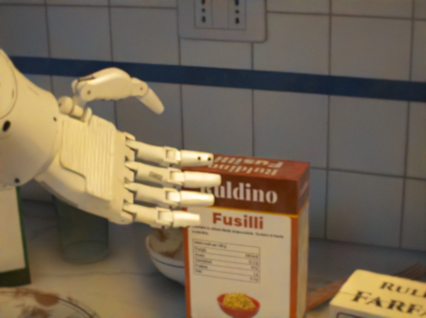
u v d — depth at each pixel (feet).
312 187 3.432
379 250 3.376
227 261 2.632
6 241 3.059
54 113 1.953
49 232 3.623
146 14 3.441
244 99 3.411
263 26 3.250
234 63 3.374
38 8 3.619
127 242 3.511
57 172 2.032
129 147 2.291
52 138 1.938
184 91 3.497
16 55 3.743
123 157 2.243
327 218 3.455
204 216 2.606
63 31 3.612
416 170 3.245
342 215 3.425
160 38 3.455
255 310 2.661
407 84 3.131
